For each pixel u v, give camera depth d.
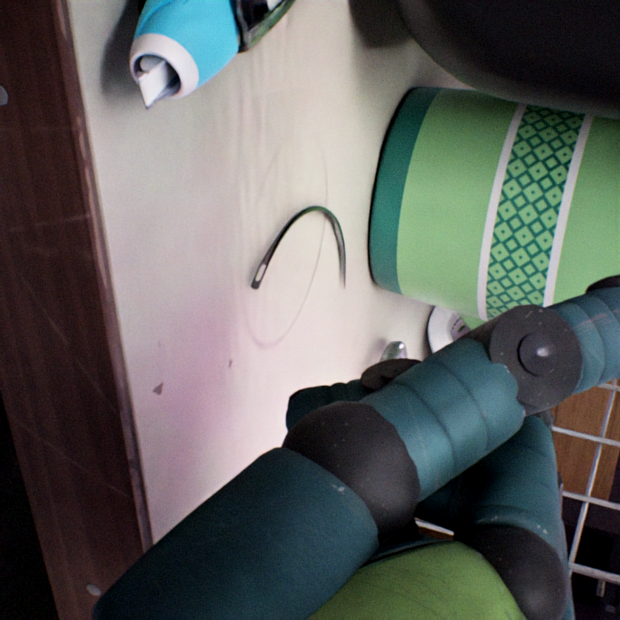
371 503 0.150
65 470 0.245
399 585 0.141
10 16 0.176
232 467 0.296
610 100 0.269
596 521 3.709
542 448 0.177
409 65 0.383
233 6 0.187
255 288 0.276
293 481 0.147
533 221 0.348
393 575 0.142
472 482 0.171
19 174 0.196
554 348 0.167
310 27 0.281
